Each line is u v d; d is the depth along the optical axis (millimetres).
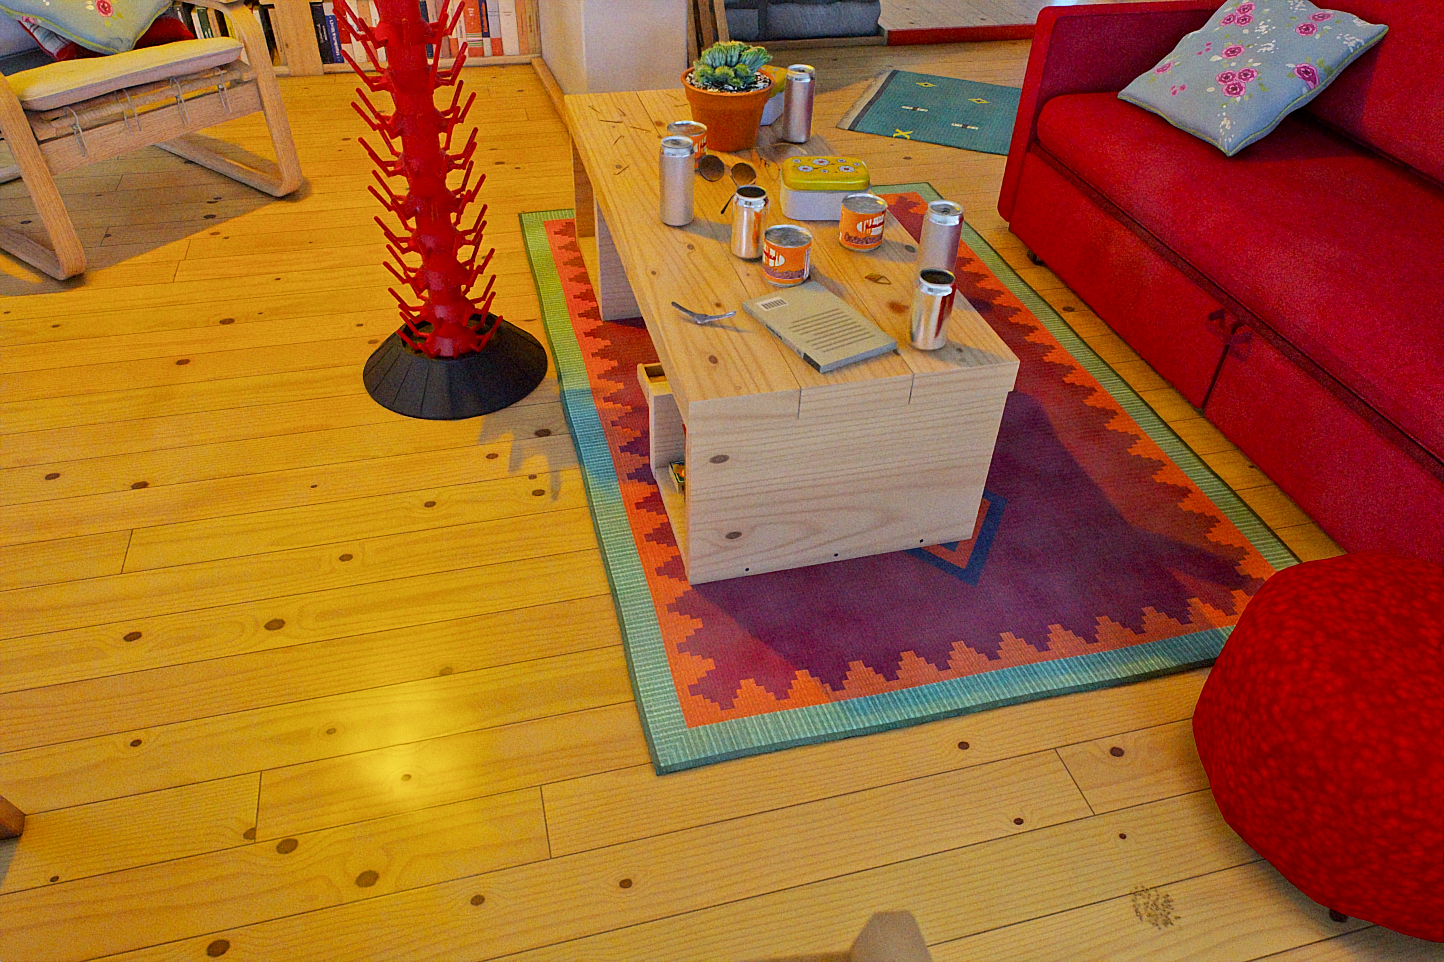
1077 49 2582
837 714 1582
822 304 1741
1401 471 1724
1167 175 2224
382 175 3075
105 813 1416
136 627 1676
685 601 1756
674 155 1887
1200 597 1806
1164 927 1342
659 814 1444
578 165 2604
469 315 2122
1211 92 2315
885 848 1416
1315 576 1397
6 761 1474
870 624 1729
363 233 2780
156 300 2473
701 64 2195
